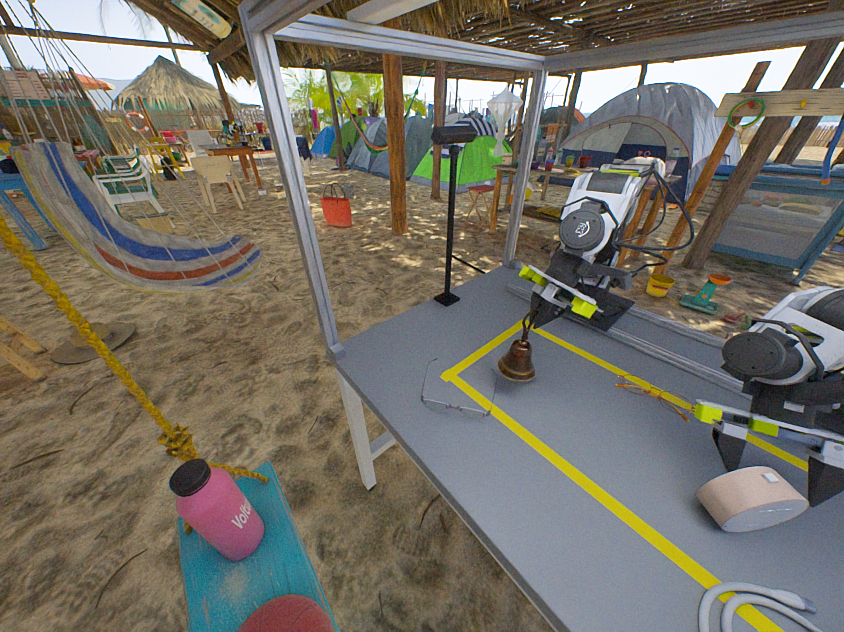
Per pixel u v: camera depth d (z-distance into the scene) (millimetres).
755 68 1662
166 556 954
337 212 3628
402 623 819
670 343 739
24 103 5470
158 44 6199
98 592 883
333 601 857
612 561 382
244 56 6158
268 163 9048
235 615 487
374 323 2005
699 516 424
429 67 9959
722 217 2303
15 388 1558
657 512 428
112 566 933
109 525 1030
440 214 4173
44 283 318
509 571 394
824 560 382
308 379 1581
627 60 658
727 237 2886
